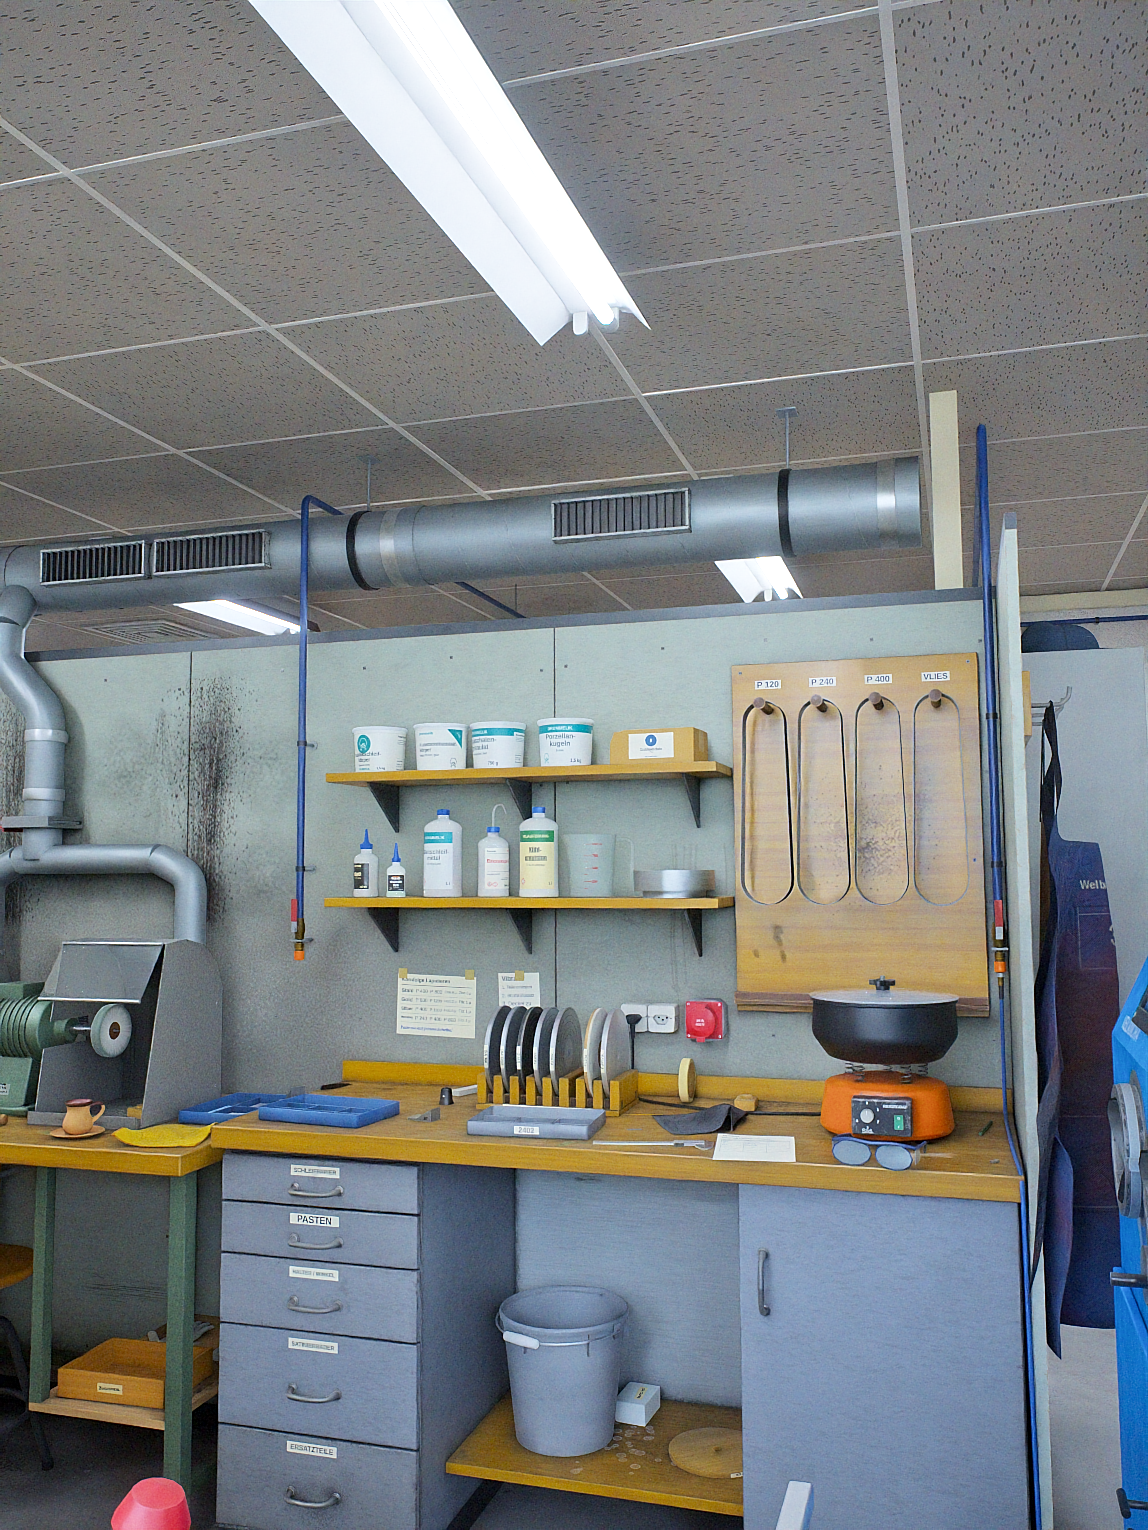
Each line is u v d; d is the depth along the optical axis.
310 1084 3.182
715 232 2.160
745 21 1.623
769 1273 2.255
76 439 3.175
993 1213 2.153
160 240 2.175
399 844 3.163
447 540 3.140
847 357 2.696
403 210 2.082
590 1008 2.982
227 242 2.185
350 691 3.238
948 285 2.363
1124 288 2.380
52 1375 3.149
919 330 2.561
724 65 1.711
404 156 1.759
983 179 1.999
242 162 1.938
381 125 1.689
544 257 2.124
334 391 2.867
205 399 2.911
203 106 1.796
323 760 3.245
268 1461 2.514
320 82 1.564
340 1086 3.035
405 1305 2.455
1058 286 2.370
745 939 2.870
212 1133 2.584
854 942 2.798
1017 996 2.315
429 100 1.688
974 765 2.753
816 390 2.878
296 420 3.051
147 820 3.388
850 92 1.772
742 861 2.815
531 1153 2.379
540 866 2.881
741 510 2.921
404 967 3.132
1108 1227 2.219
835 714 2.851
